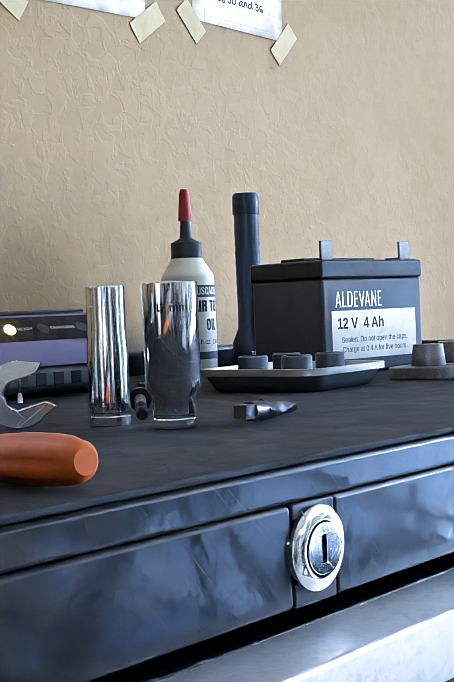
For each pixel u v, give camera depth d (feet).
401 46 4.399
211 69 3.601
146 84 3.390
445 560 1.605
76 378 2.504
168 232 3.452
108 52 3.279
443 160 4.616
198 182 3.551
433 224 4.556
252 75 3.747
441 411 1.795
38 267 3.084
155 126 3.416
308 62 3.968
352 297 2.840
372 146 4.249
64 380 2.482
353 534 1.394
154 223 3.408
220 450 1.420
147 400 2.003
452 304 4.656
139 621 1.128
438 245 4.582
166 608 1.156
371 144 4.244
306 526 1.308
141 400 1.932
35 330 2.468
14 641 1.015
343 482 1.385
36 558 1.038
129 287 3.331
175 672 1.165
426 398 2.045
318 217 4.001
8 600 1.011
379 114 4.284
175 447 1.471
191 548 1.183
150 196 3.397
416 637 1.304
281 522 1.292
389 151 4.331
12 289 3.019
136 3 3.359
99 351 1.767
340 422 1.694
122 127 3.317
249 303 3.279
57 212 3.134
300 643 1.252
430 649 1.326
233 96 3.676
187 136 3.517
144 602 1.133
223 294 3.631
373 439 1.466
